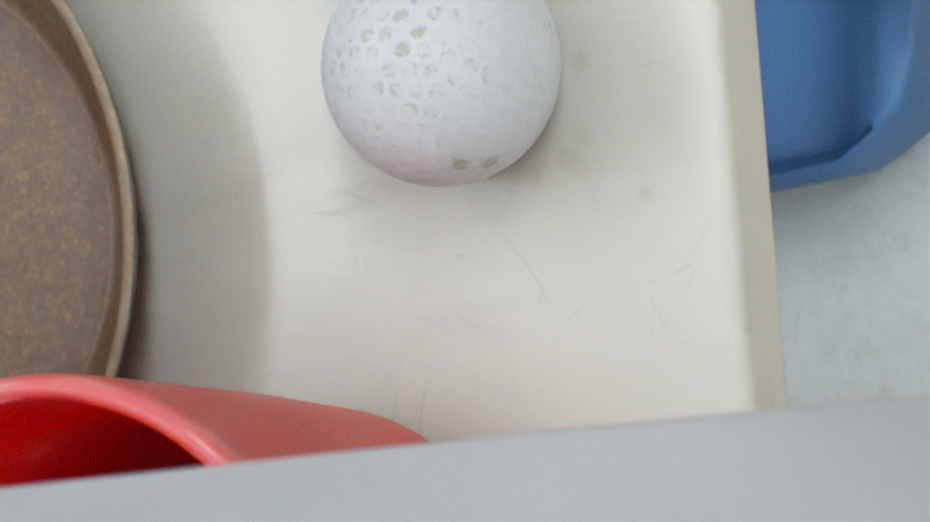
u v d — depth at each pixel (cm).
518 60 39.5
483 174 40.6
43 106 47.2
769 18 60.3
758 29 60.4
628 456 7.3
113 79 47.0
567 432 7.5
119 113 46.9
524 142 40.5
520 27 39.6
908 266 62.3
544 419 42.9
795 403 63.9
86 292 46.9
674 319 41.6
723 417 7.5
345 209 44.6
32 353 47.6
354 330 44.6
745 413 7.5
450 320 43.7
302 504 7.2
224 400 37.7
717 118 41.1
